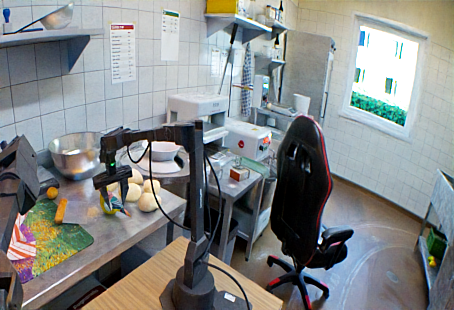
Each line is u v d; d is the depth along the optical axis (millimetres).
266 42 2919
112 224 984
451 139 2157
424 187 2679
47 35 972
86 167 1223
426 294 1790
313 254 1566
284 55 3489
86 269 821
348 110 3451
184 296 763
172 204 1093
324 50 2951
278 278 1964
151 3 1570
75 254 853
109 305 839
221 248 1788
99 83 1514
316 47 3024
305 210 1538
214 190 1683
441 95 2130
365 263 2228
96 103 1546
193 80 2119
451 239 1321
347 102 3428
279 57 3193
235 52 2361
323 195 1376
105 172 971
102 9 1357
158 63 1788
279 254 2398
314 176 1416
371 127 3171
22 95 1220
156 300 852
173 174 1438
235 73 2575
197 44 2014
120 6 1426
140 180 1221
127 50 1568
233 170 1761
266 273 2204
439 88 2128
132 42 1573
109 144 833
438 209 1723
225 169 1911
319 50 3006
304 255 1607
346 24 2980
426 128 2454
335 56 3291
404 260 2215
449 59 1875
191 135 628
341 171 3769
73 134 1433
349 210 3078
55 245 885
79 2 1249
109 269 2092
